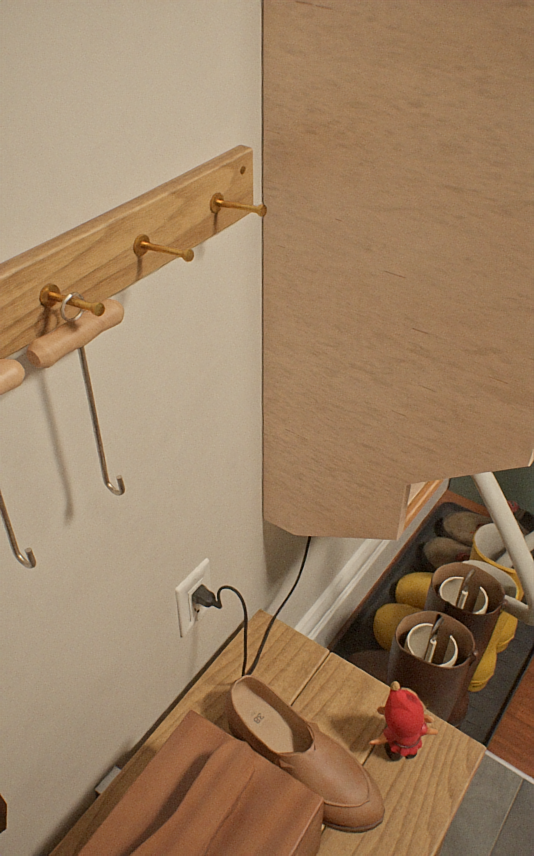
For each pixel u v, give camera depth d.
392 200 0.784
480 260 0.763
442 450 0.926
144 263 0.727
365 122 0.756
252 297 0.947
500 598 1.371
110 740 1.097
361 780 1.047
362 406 0.964
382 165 0.770
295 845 0.898
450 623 1.326
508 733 1.621
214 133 0.770
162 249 0.694
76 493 0.811
